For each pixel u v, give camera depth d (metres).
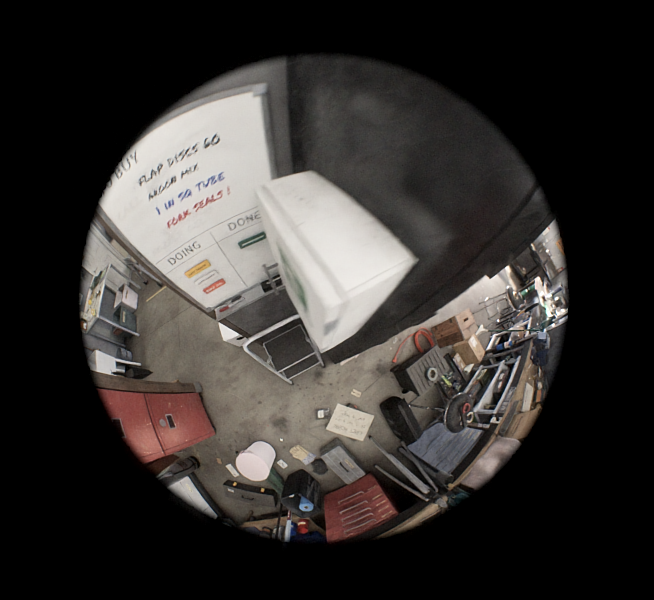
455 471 0.465
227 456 1.065
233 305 0.679
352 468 0.981
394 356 1.659
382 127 0.118
